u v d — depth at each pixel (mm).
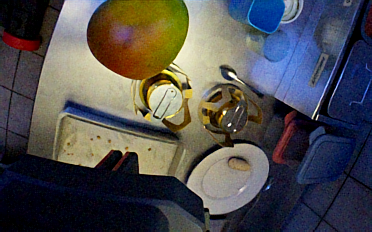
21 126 853
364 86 531
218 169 515
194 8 427
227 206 538
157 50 299
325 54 496
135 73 296
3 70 776
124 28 270
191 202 101
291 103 516
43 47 900
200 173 480
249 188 570
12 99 817
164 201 87
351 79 495
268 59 538
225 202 537
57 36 302
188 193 106
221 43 469
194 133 471
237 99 497
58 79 312
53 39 299
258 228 648
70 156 319
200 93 464
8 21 650
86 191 78
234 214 578
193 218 91
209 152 499
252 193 572
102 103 361
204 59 456
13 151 820
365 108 556
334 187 578
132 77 303
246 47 502
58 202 65
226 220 541
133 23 275
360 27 486
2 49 763
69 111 307
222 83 487
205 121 447
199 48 446
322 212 567
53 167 85
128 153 153
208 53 458
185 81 443
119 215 72
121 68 281
